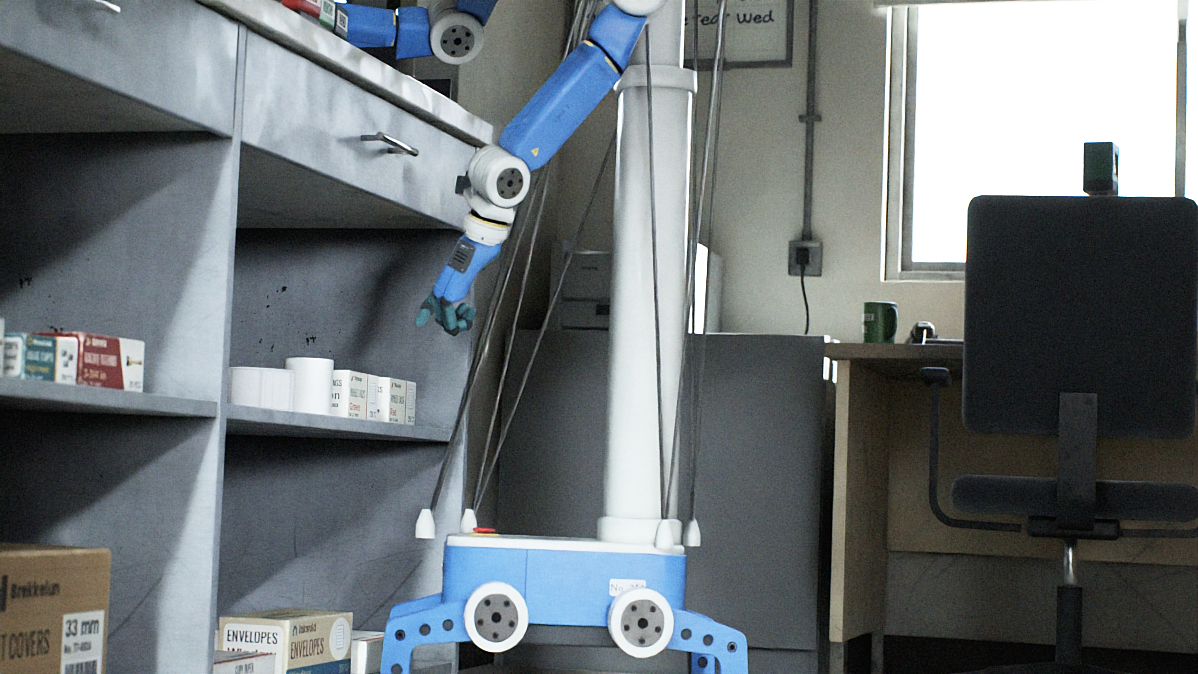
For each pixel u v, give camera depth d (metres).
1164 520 3.754
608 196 5.332
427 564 3.486
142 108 2.477
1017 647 4.922
